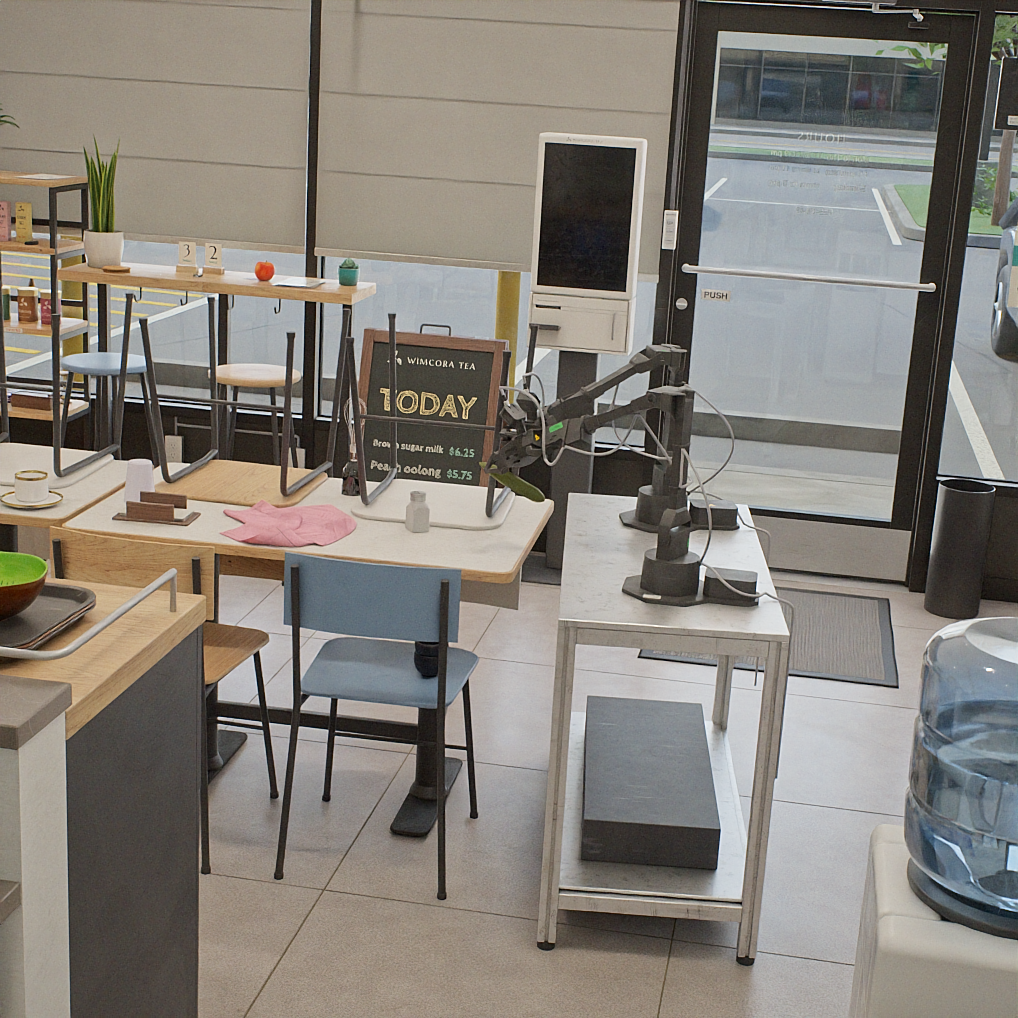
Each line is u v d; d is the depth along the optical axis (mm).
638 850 3701
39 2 6342
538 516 4254
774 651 3411
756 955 3648
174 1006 2540
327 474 4547
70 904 2109
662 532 3561
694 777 3940
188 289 6118
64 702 1996
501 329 8142
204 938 3582
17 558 2349
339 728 4306
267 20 6204
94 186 6223
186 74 6310
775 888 3954
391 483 4445
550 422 3984
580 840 3808
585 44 6021
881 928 1840
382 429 6059
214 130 6343
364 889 3833
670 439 4109
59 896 2051
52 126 6454
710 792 3863
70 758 2064
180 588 3703
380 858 3985
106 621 2159
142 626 2337
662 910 3578
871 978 1852
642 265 6180
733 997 3476
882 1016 1829
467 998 3413
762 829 3516
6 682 2001
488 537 4040
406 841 4079
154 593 2479
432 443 6022
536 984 3481
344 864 3945
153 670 2312
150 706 2314
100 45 6342
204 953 3523
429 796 4275
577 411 4038
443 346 6012
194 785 2529
